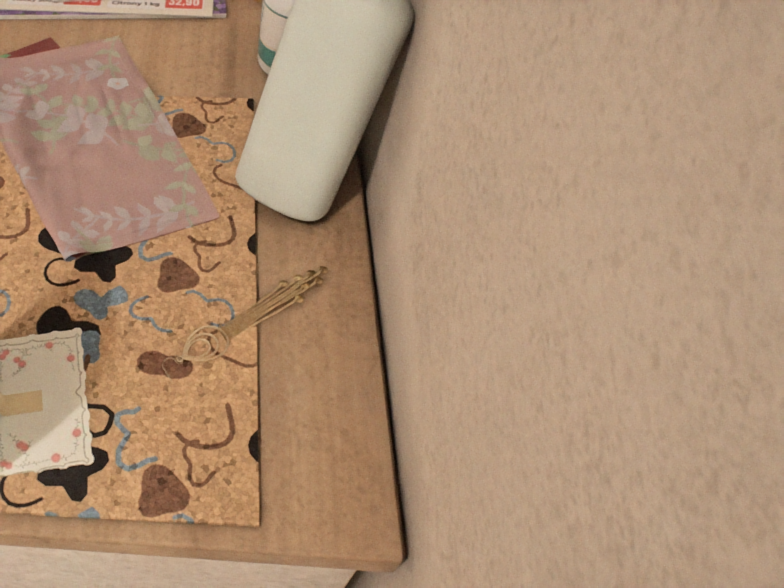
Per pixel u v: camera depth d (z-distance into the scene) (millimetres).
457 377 314
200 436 396
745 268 148
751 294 146
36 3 641
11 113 545
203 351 428
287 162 459
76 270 465
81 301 450
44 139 533
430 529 340
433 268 355
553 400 226
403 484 389
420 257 379
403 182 420
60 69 590
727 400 151
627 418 186
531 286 246
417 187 391
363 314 448
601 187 204
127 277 461
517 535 247
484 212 292
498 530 263
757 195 145
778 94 141
